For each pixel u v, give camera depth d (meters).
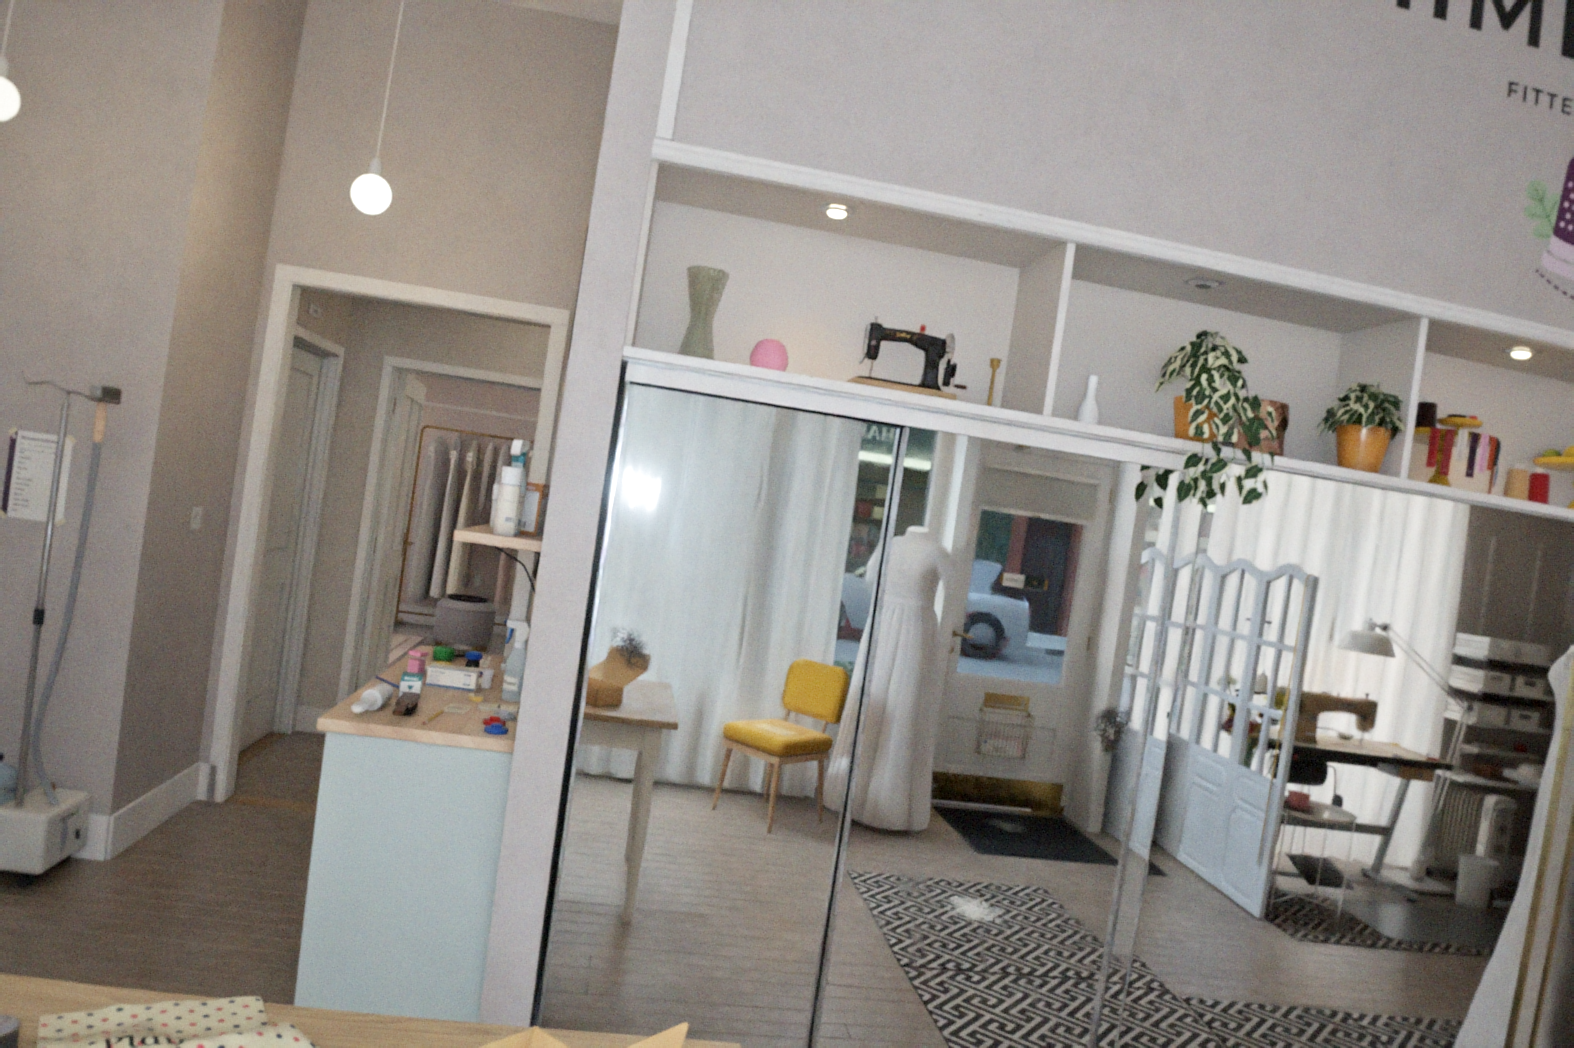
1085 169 2.614
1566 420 3.263
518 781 2.462
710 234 2.845
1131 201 2.635
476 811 2.523
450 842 2.516
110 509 3.508
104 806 3.536
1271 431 2.640
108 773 3.535
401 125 4.333
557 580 2.459
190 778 4.200
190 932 3.129
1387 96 2.733
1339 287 2.708
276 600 5.323
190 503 3.883
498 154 4.395
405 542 6.669
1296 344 3.111
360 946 2.493
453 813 2.515
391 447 5.754
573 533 2.461
